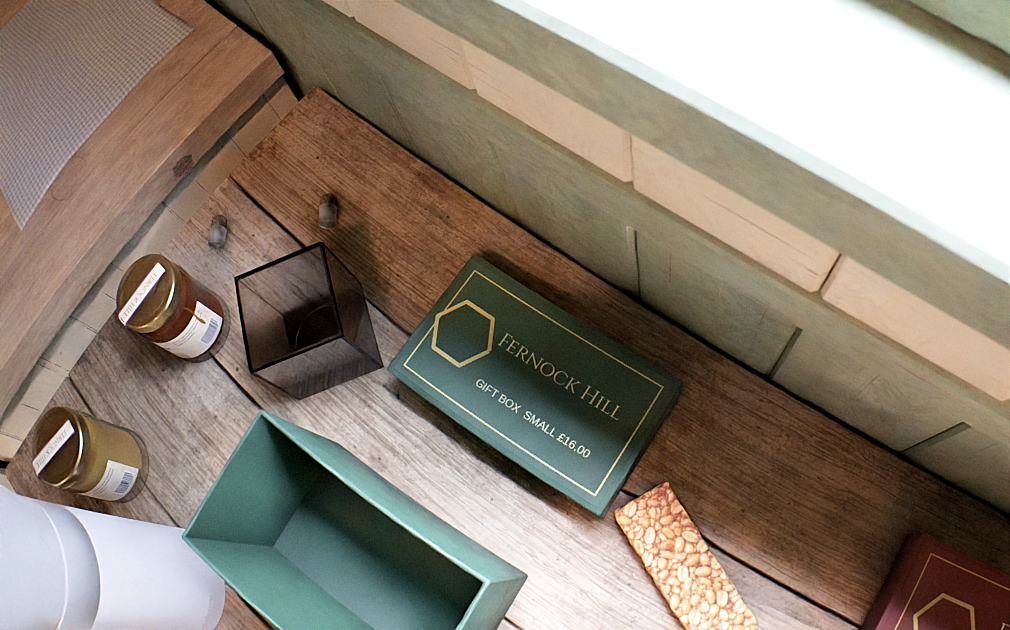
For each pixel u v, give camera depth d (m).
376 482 0.389
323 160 0.553
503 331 0.465
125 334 0.451
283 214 0.524
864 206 0.237
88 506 0.375
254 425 0.335
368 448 0.442
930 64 0.262
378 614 0.382
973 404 0.338
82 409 0.412
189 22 0.584
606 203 0.395
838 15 0.271
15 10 0.582
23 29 0.566
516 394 0.444
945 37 0.271
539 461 0.424
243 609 0.368
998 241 0.226
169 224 0.557
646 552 0.417
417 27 0.372
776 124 0.241
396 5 0.365
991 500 0.459
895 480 0.468
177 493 0.399
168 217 0.553
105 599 0.248
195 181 0.570
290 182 0.539
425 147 0.542
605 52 0.253
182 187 0.556
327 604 0.362
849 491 0.462
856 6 0.274
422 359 0.448
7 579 0.181
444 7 0.293
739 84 0.248
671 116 0.260
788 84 0.250
